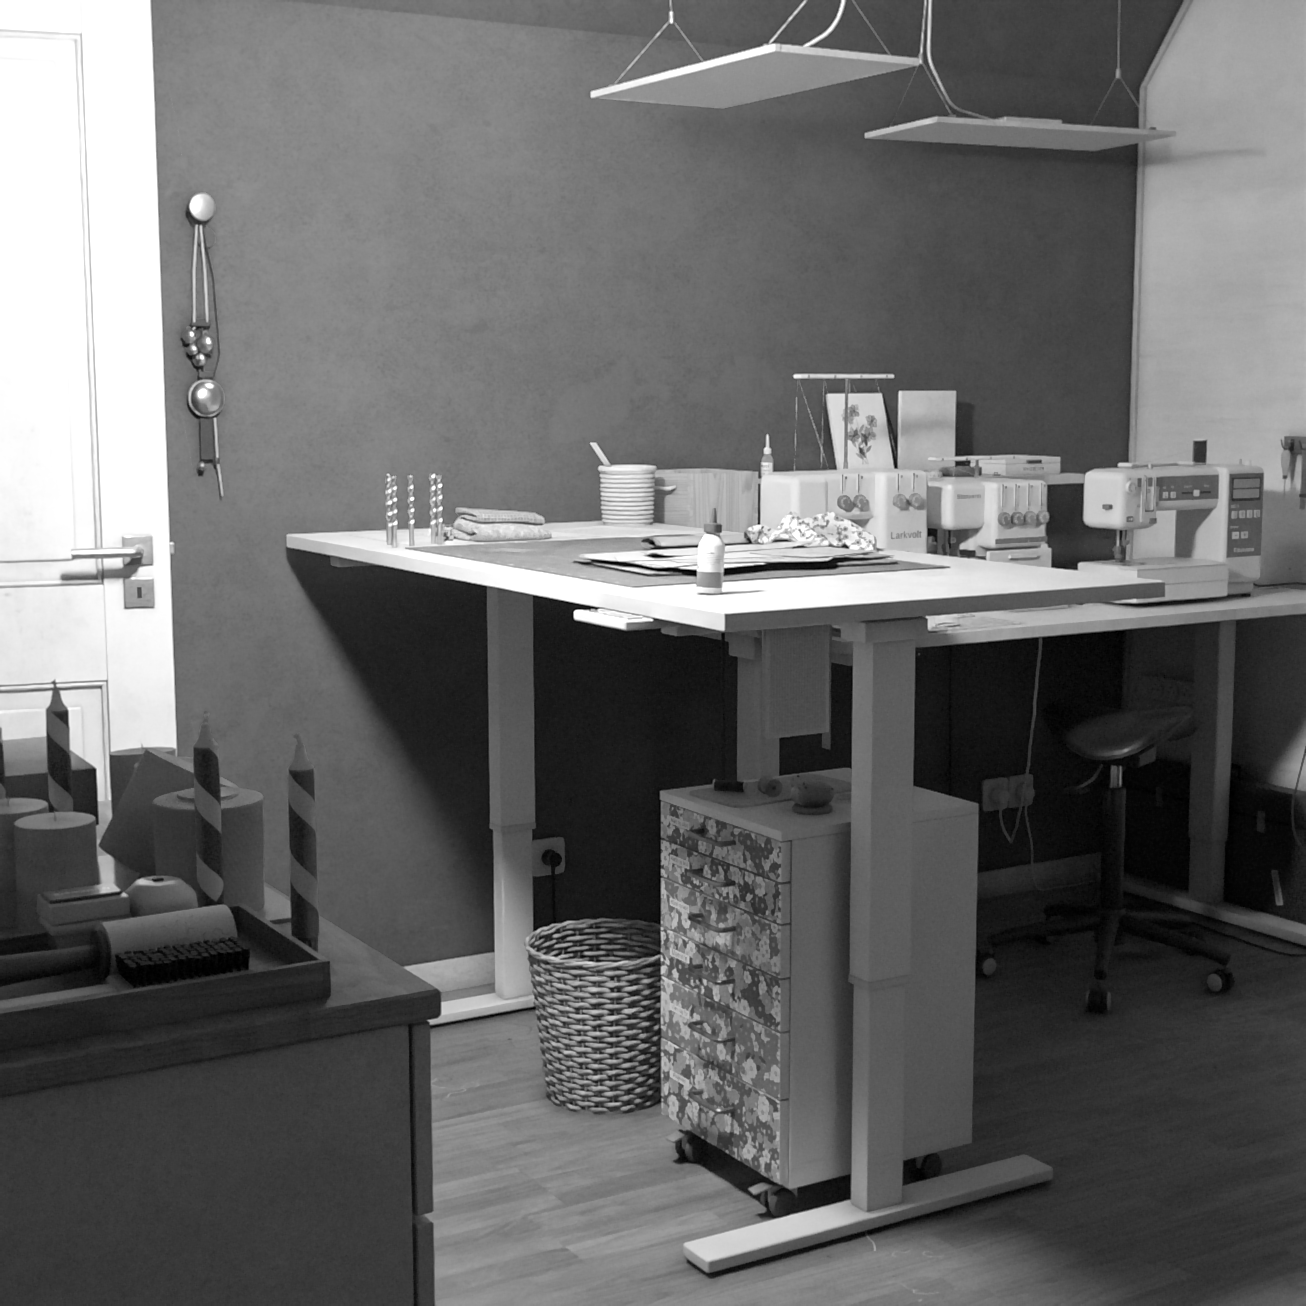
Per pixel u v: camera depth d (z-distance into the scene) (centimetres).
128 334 344.1
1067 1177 331.0
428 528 419.1
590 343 433.9
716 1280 293.3
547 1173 333.2
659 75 355.3
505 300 422.1
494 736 411.3
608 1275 295.0
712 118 443.2
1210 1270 296.2
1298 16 463.8
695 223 444.0
